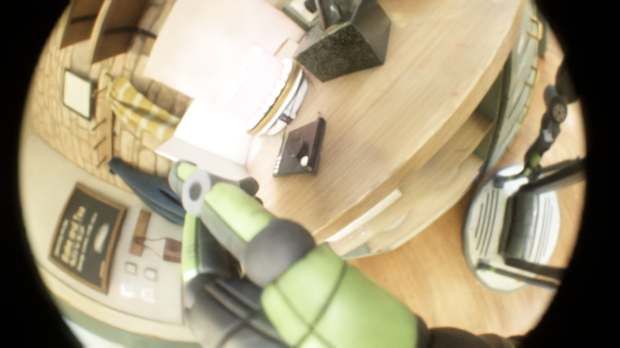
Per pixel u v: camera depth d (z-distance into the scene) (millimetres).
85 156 488
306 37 231
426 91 127
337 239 440
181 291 646
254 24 396
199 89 487
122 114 440
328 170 197
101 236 462
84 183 496
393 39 181
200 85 479
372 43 163
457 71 100
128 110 428
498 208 318
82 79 233
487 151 305
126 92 389
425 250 663
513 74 96
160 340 332
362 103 191
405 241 703
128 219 708
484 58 74
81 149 447
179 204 802
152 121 504
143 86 489
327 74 255
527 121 310
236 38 412
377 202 166
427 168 331
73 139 368
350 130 192
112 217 602
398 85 156
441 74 115
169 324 453
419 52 141
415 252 700
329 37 173
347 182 169
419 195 327
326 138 221
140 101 438
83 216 396
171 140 293
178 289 680
